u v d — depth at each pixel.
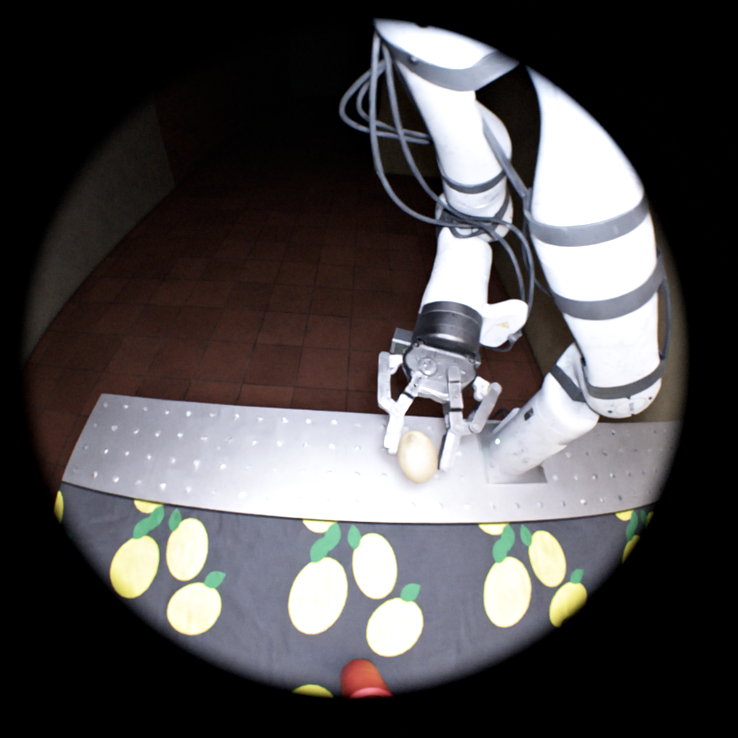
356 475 0.544
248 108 5.058
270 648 0.361
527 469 0.511
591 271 0.191
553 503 0.513
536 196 0.201
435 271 0.351
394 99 0.196
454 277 0.323
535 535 0.477
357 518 0.487
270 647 0.362
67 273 1.948
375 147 0.225
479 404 0.305
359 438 0.577
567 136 0.154
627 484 0.535
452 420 0.297
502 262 2.412
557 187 0.176
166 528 0.449
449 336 0.299
